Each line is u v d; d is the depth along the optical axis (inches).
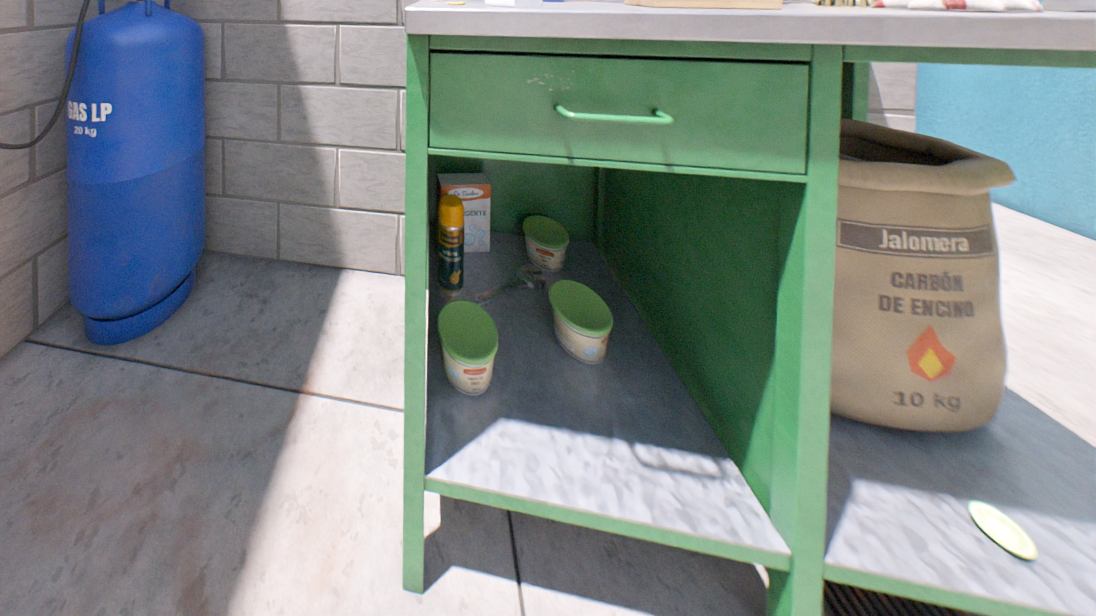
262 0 41.42
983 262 19.97
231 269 40.46
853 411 20.55
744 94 15.82
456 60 17.74
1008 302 36.80
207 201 43.09
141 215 31.50
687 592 18.78
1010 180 19.91
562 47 16.97
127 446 24.65
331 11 40.13
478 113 17.62
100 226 30.35
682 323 23.96
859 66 31.49
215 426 25.82
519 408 21.66
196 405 27.12
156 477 23.09
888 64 32.26
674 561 19.81
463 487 18.33
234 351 31.22
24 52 31.81
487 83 17.51
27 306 32.30
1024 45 13.46
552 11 16.03
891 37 14.10
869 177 19.78
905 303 19.93
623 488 18.18
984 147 55.58
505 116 17.41
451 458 19.31
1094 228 46.29
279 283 38.55
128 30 31.17
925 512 17.41
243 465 23.70
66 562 19.63
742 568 19.58
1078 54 14.04
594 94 16.75
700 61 16.21
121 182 30.66
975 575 15.52
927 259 19.88
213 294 37.09
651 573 19.39
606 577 19.25
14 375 29.15
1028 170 51.46
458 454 19.48
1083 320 34.80
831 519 17.15
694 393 22.81
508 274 32.01
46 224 33.81
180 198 34.21
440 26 16.80
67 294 35.84
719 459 19.34
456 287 29.74
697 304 22.63
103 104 30.14
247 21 41.81
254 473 23.31
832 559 15.93
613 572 19.42
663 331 25.91
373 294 37.23
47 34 33.69
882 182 19.58
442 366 24.07
